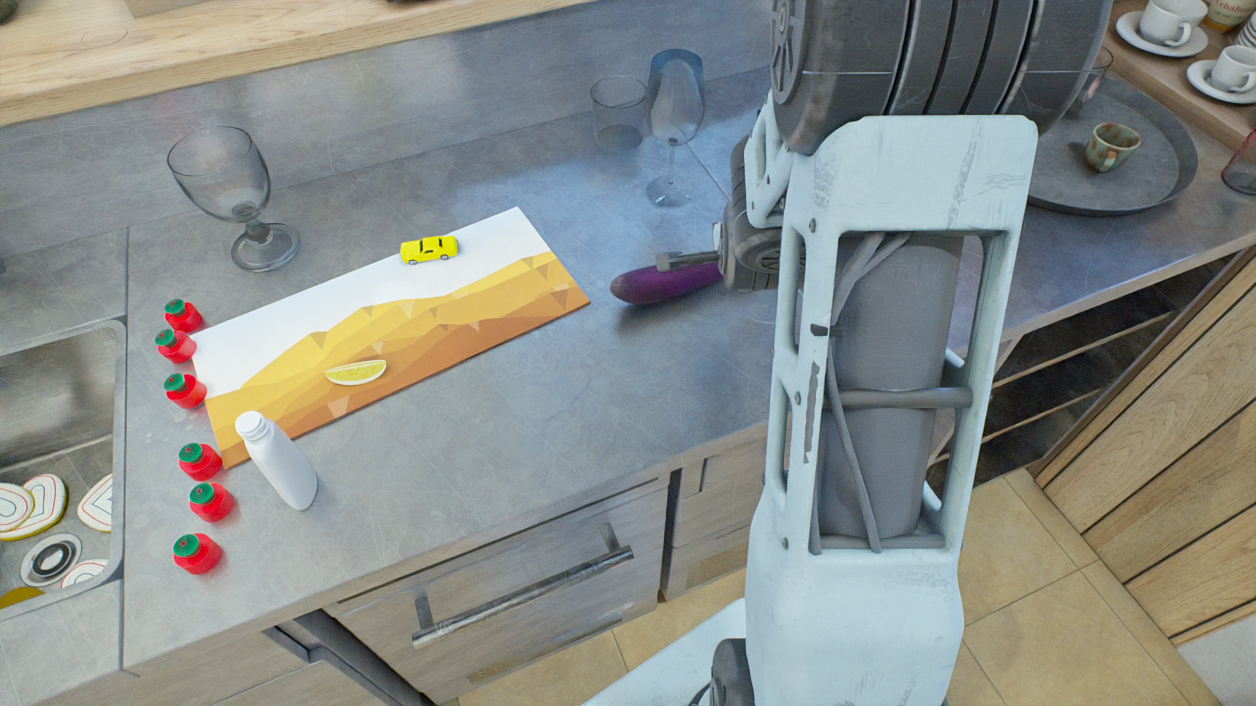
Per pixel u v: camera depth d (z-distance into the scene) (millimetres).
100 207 938
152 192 951
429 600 940
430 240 916
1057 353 1156
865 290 279
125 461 754
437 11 904
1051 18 222
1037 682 1426
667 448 759
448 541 697
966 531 1620
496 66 1012
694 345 843
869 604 311
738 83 1176
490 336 848
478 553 892
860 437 300
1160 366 1295
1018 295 889
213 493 703
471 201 1001
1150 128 1089
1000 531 1620
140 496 728
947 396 289
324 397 796
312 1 907
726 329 858
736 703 381
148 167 924
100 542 905
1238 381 1173
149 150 909
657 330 858
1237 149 1067
